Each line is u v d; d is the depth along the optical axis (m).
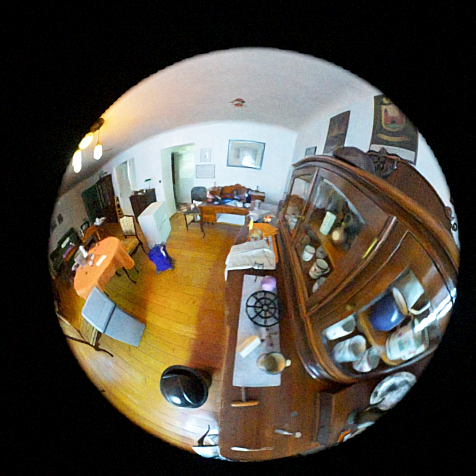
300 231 0.539
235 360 0.309
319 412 0.121
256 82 0.281
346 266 0.231
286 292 0.544
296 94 0.377
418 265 0.060
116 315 0.538
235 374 0.270
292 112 0.773
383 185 0.101
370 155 0.294
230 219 2.915
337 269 0.262
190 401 0.287
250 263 0.659
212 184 2.305
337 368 0.194
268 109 0.818
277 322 0.419
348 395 0.117
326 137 0.672
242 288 0.540
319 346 0.271
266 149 1.778
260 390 0.232
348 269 0.223
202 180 2.227
